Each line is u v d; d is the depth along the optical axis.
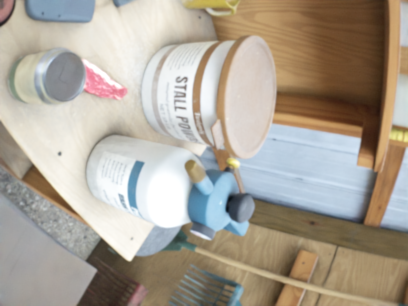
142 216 0.426
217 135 0.459
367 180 1.104
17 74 0.291
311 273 1.134
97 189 0.462
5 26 0.298
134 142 0.463
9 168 0.845
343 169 1.132
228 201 0.402
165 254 1.456
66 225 1.415
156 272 1.392
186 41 0.640
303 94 0.744
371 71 0.588
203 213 0.375
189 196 0.387
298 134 1.126
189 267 1.370
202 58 0.485
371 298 0.990
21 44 0.329
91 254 1.563
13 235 0.343
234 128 0.486
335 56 0.614
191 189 0.389
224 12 0.629
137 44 0.520
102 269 1.345
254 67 0.515
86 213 0.486
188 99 0.490
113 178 0.432
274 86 0.607
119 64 0.495
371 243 1.168
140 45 0.527
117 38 0.477
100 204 0.513
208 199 0.372
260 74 0.542
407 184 0.988
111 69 0.482
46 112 0.390
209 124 0.487
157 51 0.569
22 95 0.300
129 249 0.596
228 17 0.681
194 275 1.333
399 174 0.983
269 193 1.525
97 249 1.579
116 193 0.432
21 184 1.159
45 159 0.402
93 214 0.501
